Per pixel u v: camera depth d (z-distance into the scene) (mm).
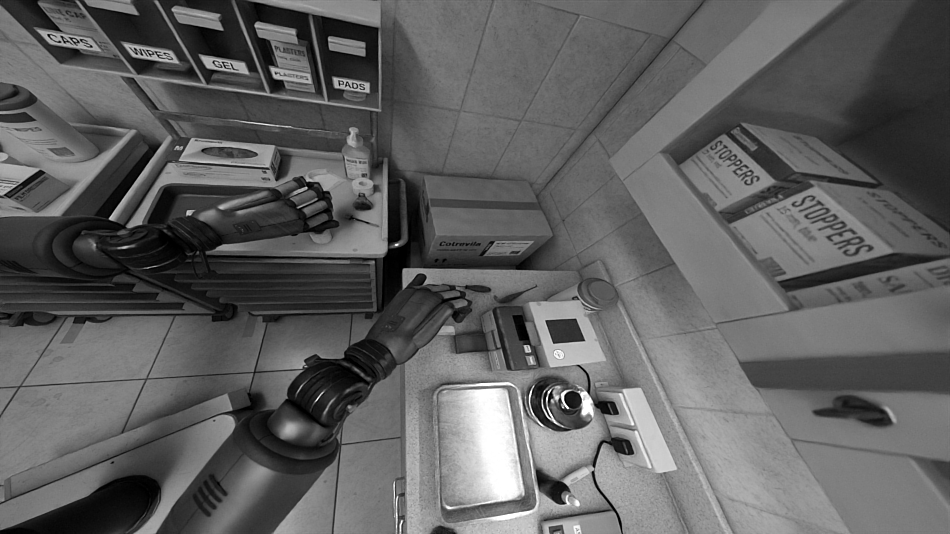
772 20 253
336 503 1142
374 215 839
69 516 667
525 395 695
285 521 1084
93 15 460
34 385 1152
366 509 1151
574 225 1032
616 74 772
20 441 1056
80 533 659
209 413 1089
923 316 179
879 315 194
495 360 683
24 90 608
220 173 780
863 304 201
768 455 503
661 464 580
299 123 848
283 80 572
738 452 545
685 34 665
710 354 595
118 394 1188
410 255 1157
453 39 664
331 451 379
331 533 1092
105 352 1259
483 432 633
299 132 792
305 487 345
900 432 185
